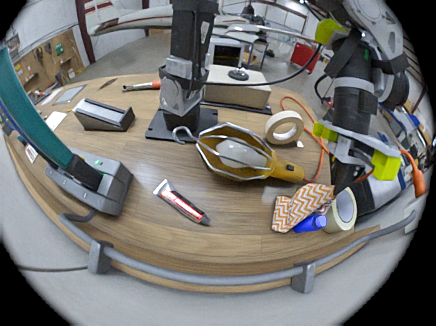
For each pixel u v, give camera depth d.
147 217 0.198
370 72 0.051
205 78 0.221
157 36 7.202
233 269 0.124
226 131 0.262
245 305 0.054
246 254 0.165
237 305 0.055
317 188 0.141
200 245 0.176
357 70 0.062
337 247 0.106
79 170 0.126
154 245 0.168
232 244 0.178
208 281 0.071
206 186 0.244
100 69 3.195
